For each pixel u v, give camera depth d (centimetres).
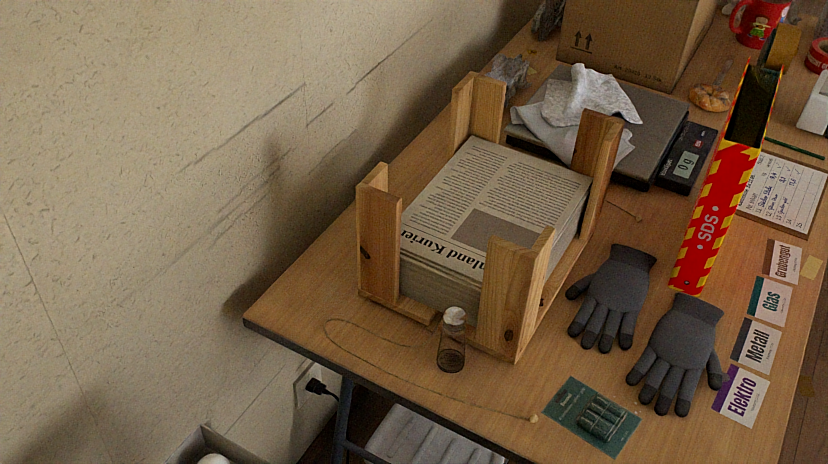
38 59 78.6
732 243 139.4
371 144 154.4
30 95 79.4
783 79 181.1
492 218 123.7
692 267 125.9
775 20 185.2
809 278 133.5
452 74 178.8
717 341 122.6
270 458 167.0
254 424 153.9
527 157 135.7
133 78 91.1
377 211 111.1
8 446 95.1
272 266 137.0
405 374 116.1
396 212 109.2
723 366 119.0
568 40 179.2
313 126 131.8
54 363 96.9
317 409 180.7
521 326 110.2
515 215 124.4
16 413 94.2
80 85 84.6
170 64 95.7
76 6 80.3
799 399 205.9
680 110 162.3
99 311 100.8
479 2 177.4
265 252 133.0
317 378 171.5
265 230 130.4
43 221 87.0
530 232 121.6
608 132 122.0
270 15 110.0
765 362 119.8
